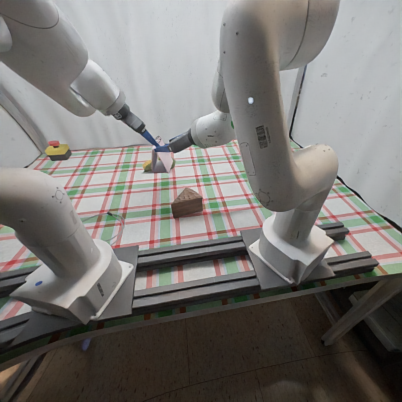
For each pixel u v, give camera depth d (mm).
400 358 857
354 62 748
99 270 397
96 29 814
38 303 370
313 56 300
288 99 1106
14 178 269
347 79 776
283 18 227
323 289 545
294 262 424
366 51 707
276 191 283
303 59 291
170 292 455
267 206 311
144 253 526
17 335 392
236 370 963
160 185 827
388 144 662
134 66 886
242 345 1039
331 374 967
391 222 998
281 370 966
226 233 632
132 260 503
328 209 722
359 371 986
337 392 933
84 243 365
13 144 894
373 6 720
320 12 261
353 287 1118
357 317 793
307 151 328
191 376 946
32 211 279
